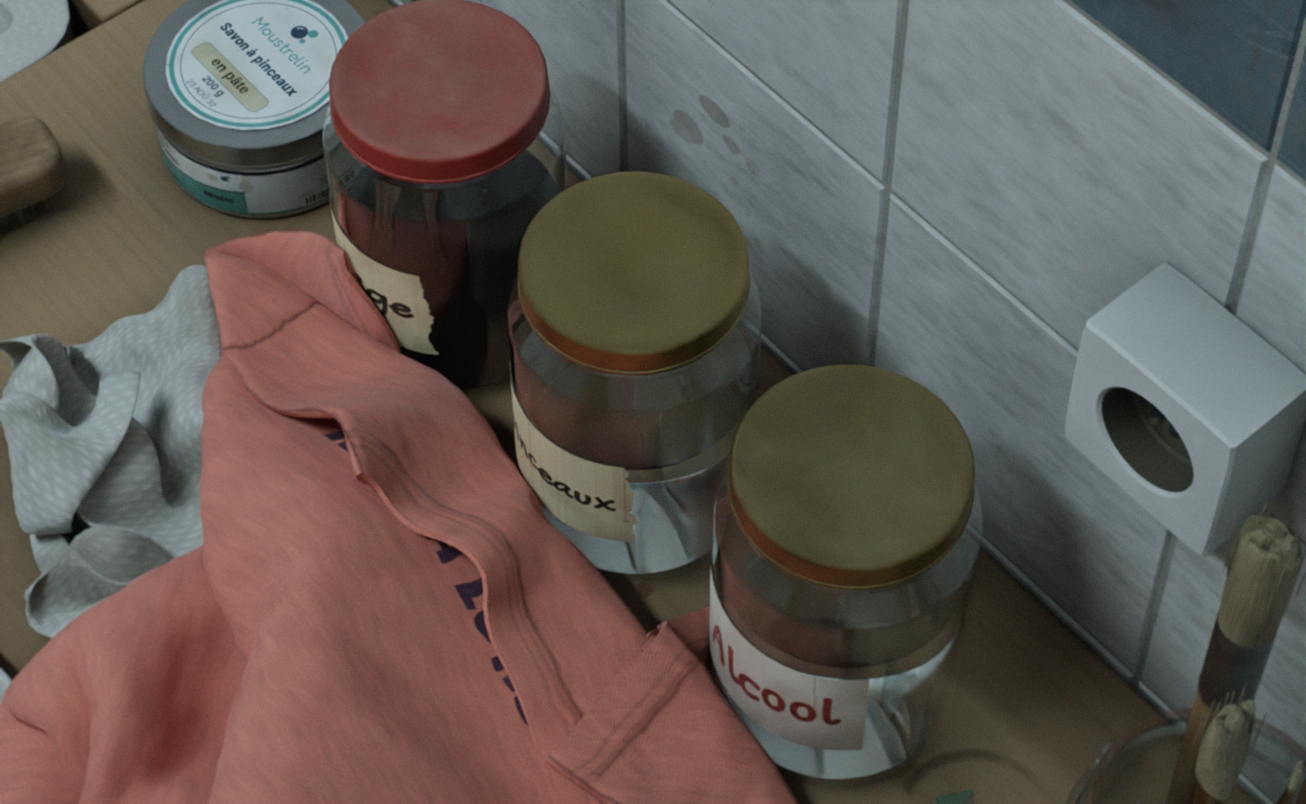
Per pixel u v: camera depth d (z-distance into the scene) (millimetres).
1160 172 842
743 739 980
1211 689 819
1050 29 849
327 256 1080
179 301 1110
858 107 968
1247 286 837
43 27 1249
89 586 1025
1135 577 986
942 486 914
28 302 1143
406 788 923
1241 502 855
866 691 944
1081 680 1030
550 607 996
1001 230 935
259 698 930
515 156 1020
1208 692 822
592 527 1028
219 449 1015
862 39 942
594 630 997
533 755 963
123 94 1217
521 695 968
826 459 920
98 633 964
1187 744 852
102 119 1208
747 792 966
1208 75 798
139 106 1213
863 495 911
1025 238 925
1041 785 1003
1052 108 871
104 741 946
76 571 1020
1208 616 960
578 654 987
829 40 960
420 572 982
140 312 1140
